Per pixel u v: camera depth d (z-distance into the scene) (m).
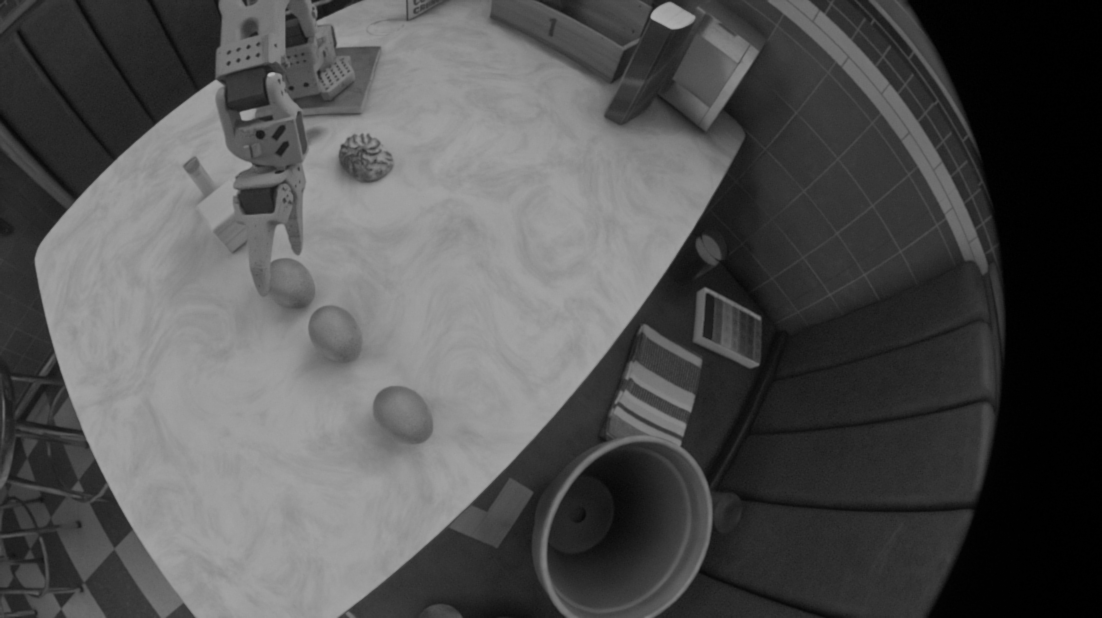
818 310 0.538
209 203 0.355
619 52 0.424
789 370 0.558
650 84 0.384
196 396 0.344
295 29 0.323
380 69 0.485
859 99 0.233
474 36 0.514
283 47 0.244
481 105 0.456
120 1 0.457
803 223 0.476
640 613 0.344
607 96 0.471
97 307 0.377
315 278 0.381
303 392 0.346
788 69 0.321
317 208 0.407
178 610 0.869
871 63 0.171
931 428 0.150
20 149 0.483
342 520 0.310
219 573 0.289
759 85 0.390
